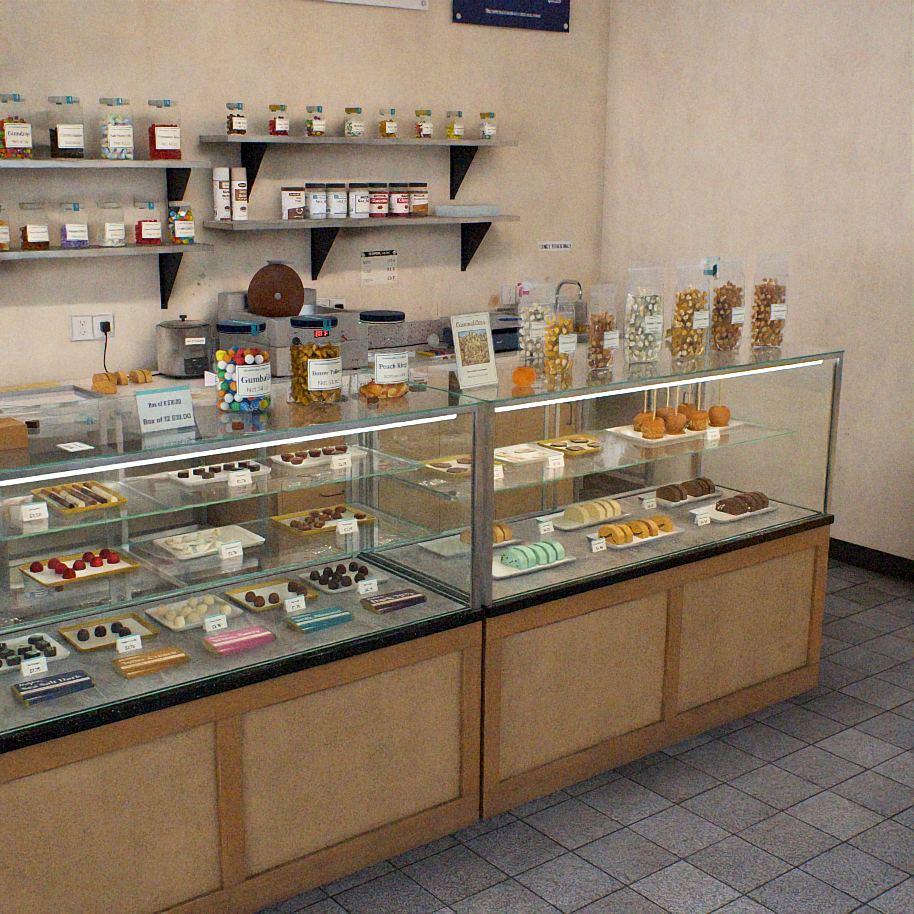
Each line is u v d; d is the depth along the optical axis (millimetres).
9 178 4689
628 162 6399
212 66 5098
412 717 3245
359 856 3205
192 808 2882
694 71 5987
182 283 5198
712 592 3918
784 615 4180
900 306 5305
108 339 5047
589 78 6355
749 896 3119
